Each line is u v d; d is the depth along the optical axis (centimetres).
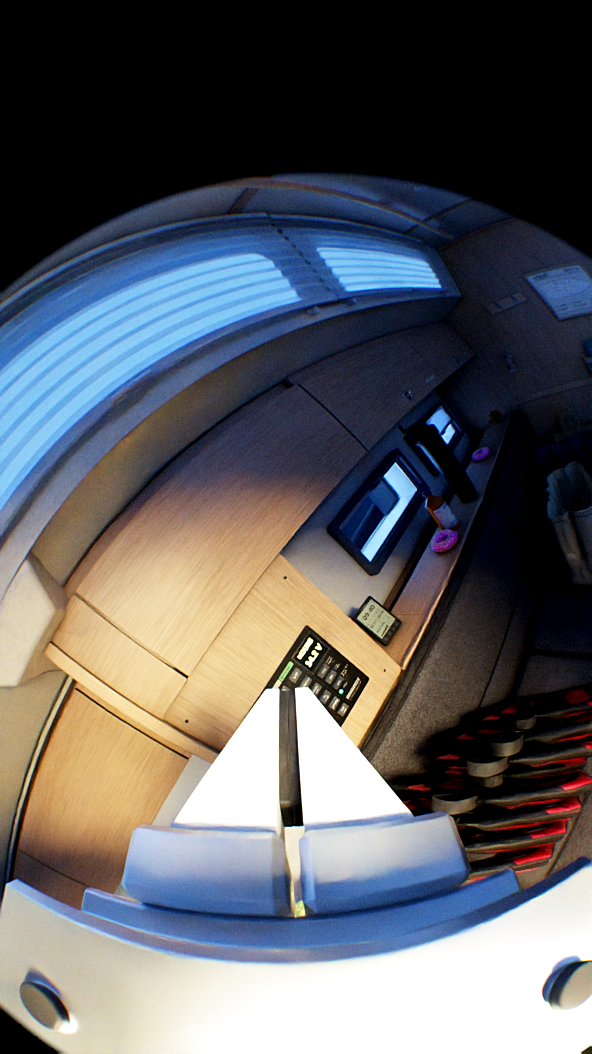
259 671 55.2
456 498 106.4
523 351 74.1
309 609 59.3
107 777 57.6
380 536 127.3
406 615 87.7
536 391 92.3
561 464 83.8
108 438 25.8
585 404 75.9
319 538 103.6
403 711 67.1
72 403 18.7
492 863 29.1
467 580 76.3
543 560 103.1
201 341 24.8
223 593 48.9
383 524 133.8
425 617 80.6
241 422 46.3
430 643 71.5
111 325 15.0
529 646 92.3
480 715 81.2
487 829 31.8
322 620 61.0
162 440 36.7
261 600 54.3
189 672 47.1
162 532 42.6
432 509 90.2
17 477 18.2
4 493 17.7
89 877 52.1
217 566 47.9
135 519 40.0
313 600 59.6
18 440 16.0
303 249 19.8
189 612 46.4
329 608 61.5
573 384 70.6
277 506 52.1
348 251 23.8
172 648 45.4
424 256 33.7
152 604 43.2
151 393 26.6
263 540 51.5
